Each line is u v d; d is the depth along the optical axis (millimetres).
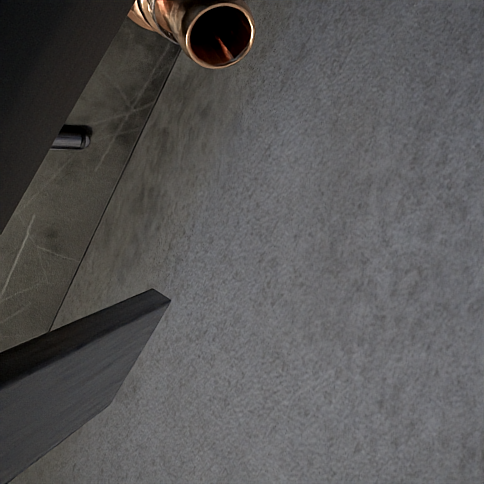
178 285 568
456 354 382
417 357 399
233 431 496
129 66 495
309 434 446
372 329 425
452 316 388
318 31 501
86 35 56
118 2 58
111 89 499
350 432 424
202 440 517
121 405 597
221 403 509
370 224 440
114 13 58
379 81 453
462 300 385
